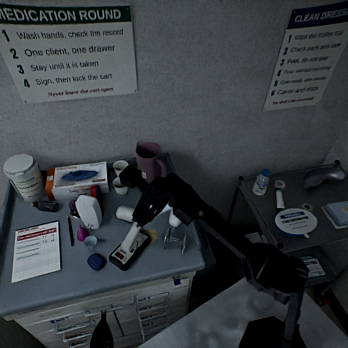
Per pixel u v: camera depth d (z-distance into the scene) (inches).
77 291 35.25
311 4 40.73
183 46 40.27
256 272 23.24
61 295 34.88
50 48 36.08
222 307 37.78
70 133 45.91
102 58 38.47
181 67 42.44
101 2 34.14
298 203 54.68
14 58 35.97
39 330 41.20
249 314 37.26
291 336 27.48
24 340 55.00
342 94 54.45
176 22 37.76
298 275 23.62
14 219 42.41
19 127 43.02
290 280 22.63
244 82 47.07
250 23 40.30
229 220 66.39
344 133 61.34
